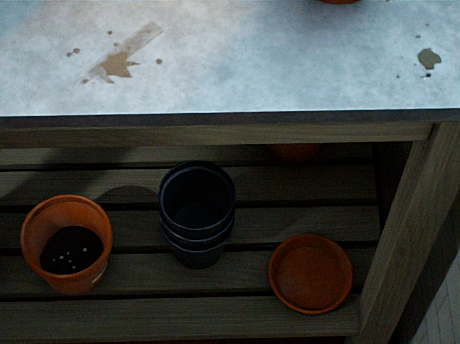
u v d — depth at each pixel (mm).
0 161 1642
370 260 1568
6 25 932
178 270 1555
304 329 1513
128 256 1565
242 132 1004
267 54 921
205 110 892
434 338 1460
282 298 1505
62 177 1629
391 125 1001
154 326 1512
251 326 1514
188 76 908
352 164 1670
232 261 1564
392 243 1239
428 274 1491
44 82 903
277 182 1631
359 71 914
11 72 907
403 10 947
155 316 1519
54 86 901
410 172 1125
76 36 927
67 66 911
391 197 1768
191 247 1464
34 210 1472
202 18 939
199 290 1546
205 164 1452
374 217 1604
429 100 900
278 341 1730
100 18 938
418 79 911
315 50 924
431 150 1028
